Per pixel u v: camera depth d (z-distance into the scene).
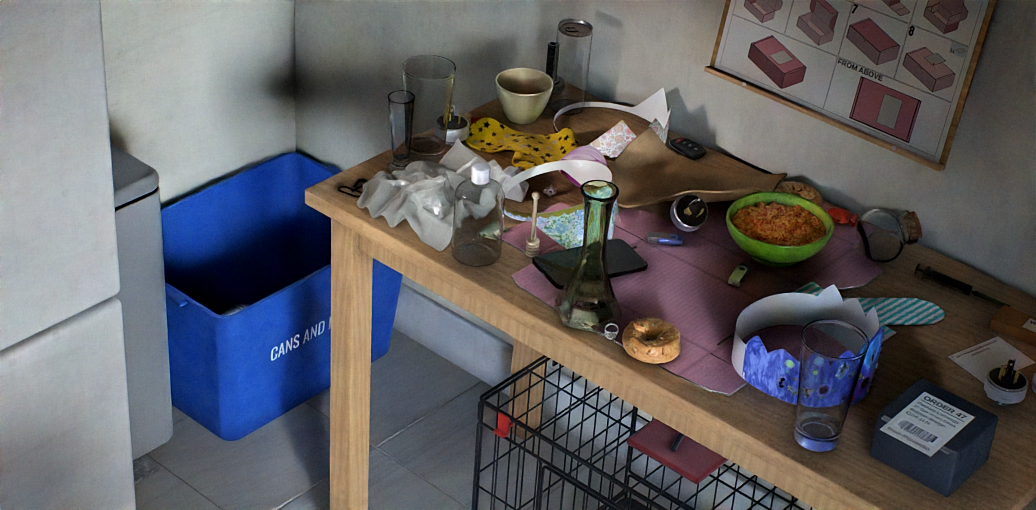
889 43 2.686
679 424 2.524
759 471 2.452
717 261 2.729
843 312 2.539
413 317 3.779
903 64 2.678
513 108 3.031
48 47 2.391
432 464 3.468
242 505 3.332
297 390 3.561
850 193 2.898
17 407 2.615
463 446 3.520
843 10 2.725
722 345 2.543
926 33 2.645
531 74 3.091
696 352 2.524
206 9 3.493
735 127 3.009
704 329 2.573
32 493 2.711
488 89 3.383
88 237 2.588
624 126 2.938
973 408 2.333
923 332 2.608
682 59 3.031
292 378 3.526
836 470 2.326
